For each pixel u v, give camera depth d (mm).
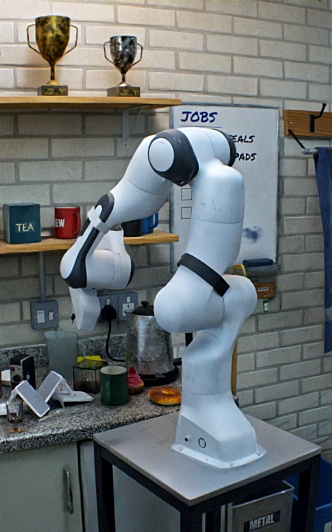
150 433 1536
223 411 1406
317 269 2590
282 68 2363
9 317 2074
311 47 2400
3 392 1881
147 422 1601
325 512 2266
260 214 2407
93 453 1689
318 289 2610
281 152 2421
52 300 2111
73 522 1698
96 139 2102
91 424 1664
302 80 2411
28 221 1900
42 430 1621
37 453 1619
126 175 1452
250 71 2304
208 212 1311
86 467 1687
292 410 2659
